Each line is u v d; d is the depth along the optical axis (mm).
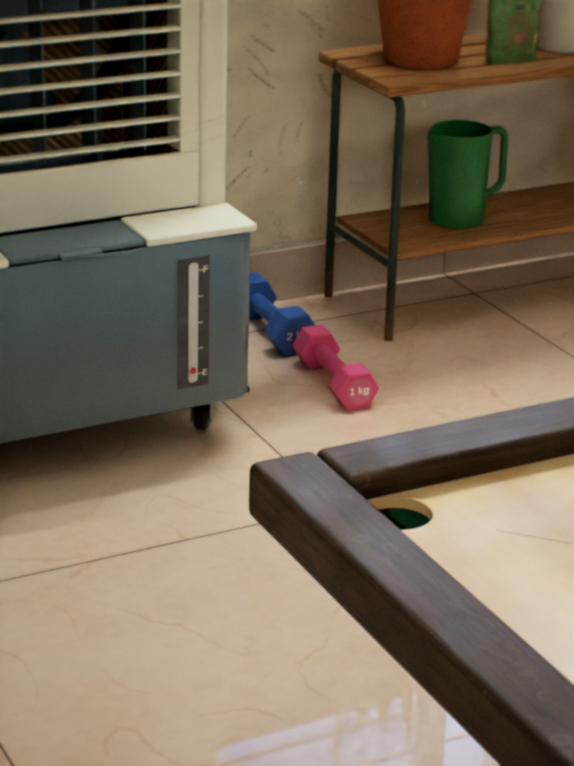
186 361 2690
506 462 1277
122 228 2626
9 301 2524
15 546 2497
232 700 2183
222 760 2076
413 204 3376
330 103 3215
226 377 2733
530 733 969
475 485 1256
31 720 2136
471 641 1044
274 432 2832
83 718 2142
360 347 3134
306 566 1181
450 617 1066
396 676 2237
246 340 2732
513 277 3447
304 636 2313
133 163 2644
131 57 2579
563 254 3564
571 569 1157
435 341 3165
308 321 3077
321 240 3308
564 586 1138
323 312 3270
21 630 2309
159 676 2224
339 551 1137
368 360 3086
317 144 3235
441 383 3010
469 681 1016
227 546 2512
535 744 964
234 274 2671
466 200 3187
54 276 2541
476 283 3415
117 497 2630
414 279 3425
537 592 1131
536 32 3088
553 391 2993
